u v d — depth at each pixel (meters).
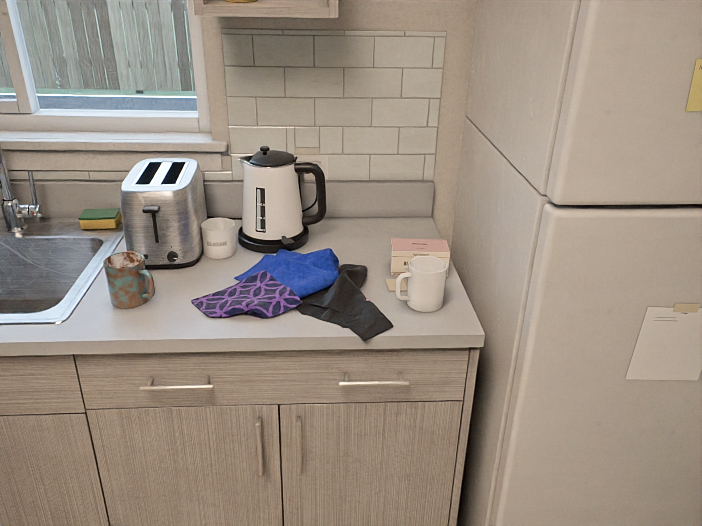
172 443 1.308
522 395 1.187
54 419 1.262
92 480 1.341
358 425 1.314
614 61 0.908
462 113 1.627
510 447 1.251
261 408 1.279
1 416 1.252
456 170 1.697
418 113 1.615
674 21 0.888
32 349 1.160
